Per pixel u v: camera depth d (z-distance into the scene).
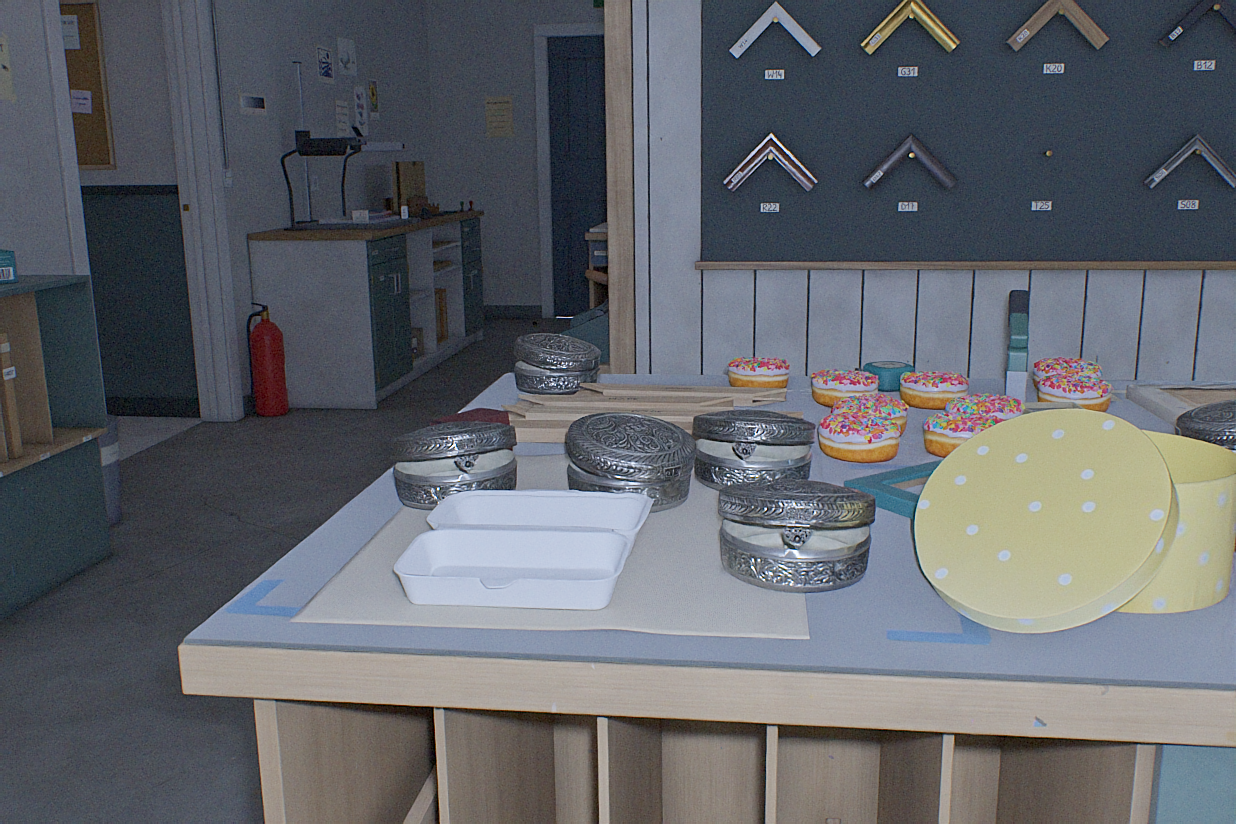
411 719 1.240
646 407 1.528
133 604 3.279
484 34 8.469
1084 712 0.760
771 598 0.897
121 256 5.504
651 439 1.118
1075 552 0.816
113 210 5.457
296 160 6.230
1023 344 1.535
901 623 0.850
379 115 7.524
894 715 0.778
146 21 5.234
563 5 8.351
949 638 0.822
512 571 0.944
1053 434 0.892
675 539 1.036
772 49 2.479
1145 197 2.449
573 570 0.942
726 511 0.929
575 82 8.474
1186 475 0.972
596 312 2.957
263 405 5.612
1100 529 0.816
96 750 2.471
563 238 8.732
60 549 3.436
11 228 3.911
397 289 6.008
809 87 2.486
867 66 2.461
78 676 2.826
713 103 2.519
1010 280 2.539
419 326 6.771
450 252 7.300
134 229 5.465
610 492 1.097
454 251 7.295
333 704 1.016
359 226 5.814
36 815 2.229
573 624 0.851
